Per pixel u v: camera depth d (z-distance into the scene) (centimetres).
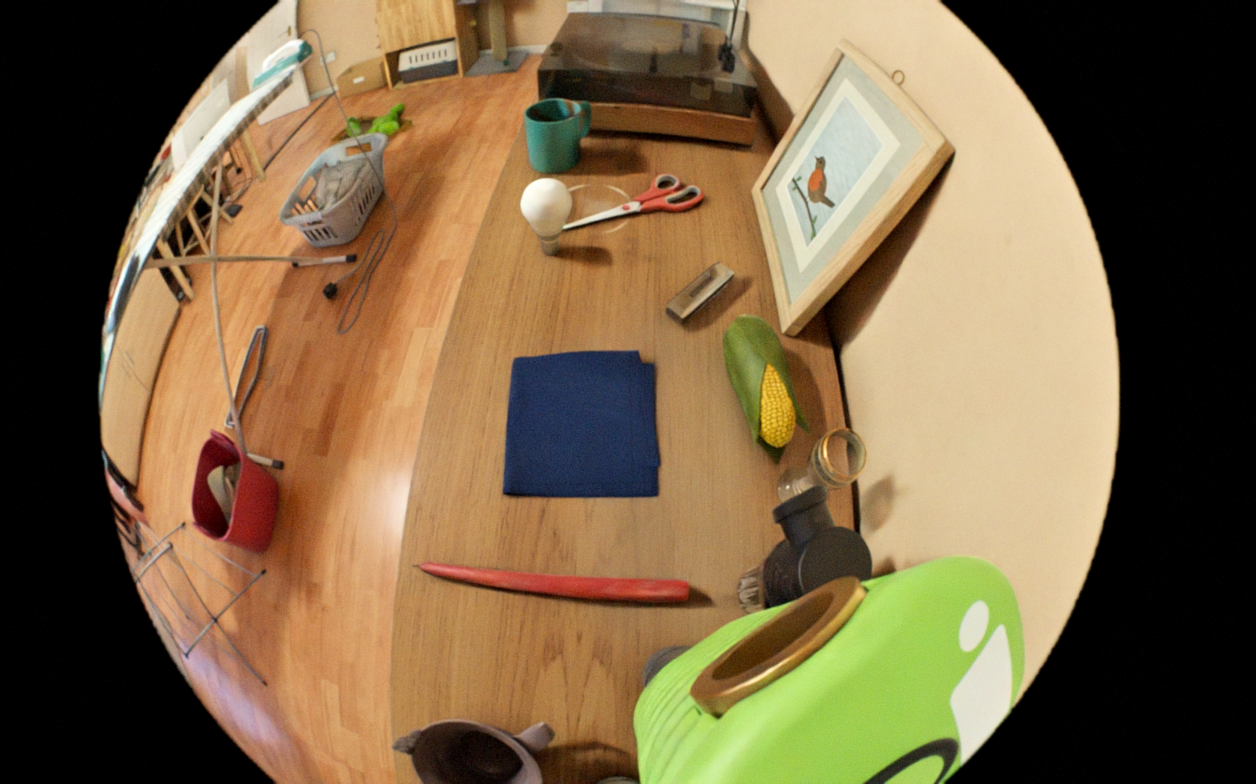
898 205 32.4
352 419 125.5
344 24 183.7
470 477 44.0
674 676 12.8
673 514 43.0
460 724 26.5
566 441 45.4
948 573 6.2
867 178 37.0
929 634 5.7
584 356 48.9
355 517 112.4
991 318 24.2
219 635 85.1
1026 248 18.2
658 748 8.3
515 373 48.2
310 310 143.8
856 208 39.3
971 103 19.1
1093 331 10.6
